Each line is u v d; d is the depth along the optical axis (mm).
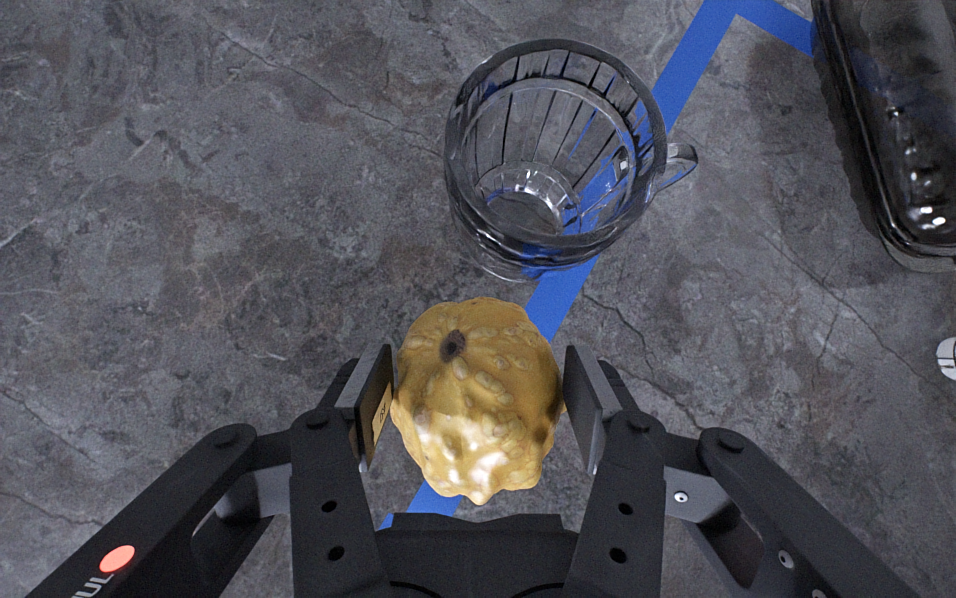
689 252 281
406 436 132
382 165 281
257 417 256
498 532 69
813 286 281
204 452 84
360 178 279
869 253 286
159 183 274
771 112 297
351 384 110
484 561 64
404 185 280
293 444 87
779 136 295
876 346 277
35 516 243
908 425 270
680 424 265
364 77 289
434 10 299
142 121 279
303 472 80
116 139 277
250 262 269
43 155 273
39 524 243
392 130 285
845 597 58
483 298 145
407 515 73
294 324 264
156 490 75
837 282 282
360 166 280
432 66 292
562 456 259
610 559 58
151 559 64
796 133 296
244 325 263
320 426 92
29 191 270
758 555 84
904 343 278
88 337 258
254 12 293
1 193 269
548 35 299
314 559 58
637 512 66
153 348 259
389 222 276
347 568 57
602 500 68
